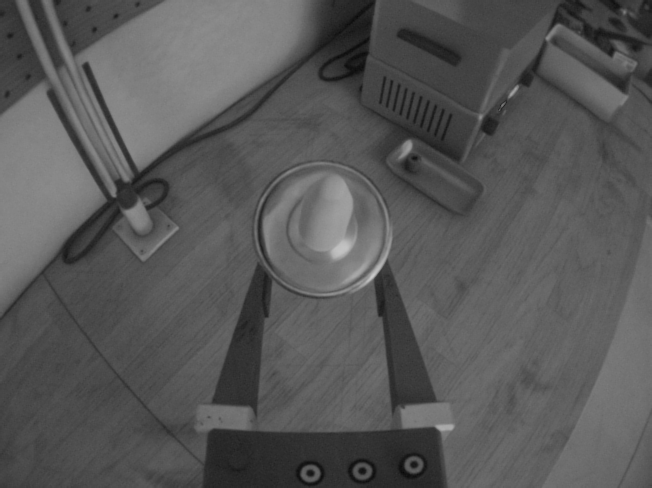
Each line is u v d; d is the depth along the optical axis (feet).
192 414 1.249
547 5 1.442
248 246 1.551
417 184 1.642
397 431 0.386
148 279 1.466
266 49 1.836
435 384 1.337
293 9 1.774
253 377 0.504
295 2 1.747
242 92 1.916
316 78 2.023
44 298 1.394
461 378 1.349
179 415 1.244
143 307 1.413
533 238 1.632
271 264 0.515
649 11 2.798
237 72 1.788
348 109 1.919
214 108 1.828
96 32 0.988
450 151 1.735
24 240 1.292
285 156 1.761
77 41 0.951
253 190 1.671
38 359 1.275
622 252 1.629
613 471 3.632
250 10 1.567
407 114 1.747
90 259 1.489
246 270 1.505
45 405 1.195
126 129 1.461
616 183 1.836
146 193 1.646
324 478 0.350
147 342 1.353
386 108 1.806
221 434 0.381
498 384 1.339
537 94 2.116
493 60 1.263
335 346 1.389
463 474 1.187
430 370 1.360
